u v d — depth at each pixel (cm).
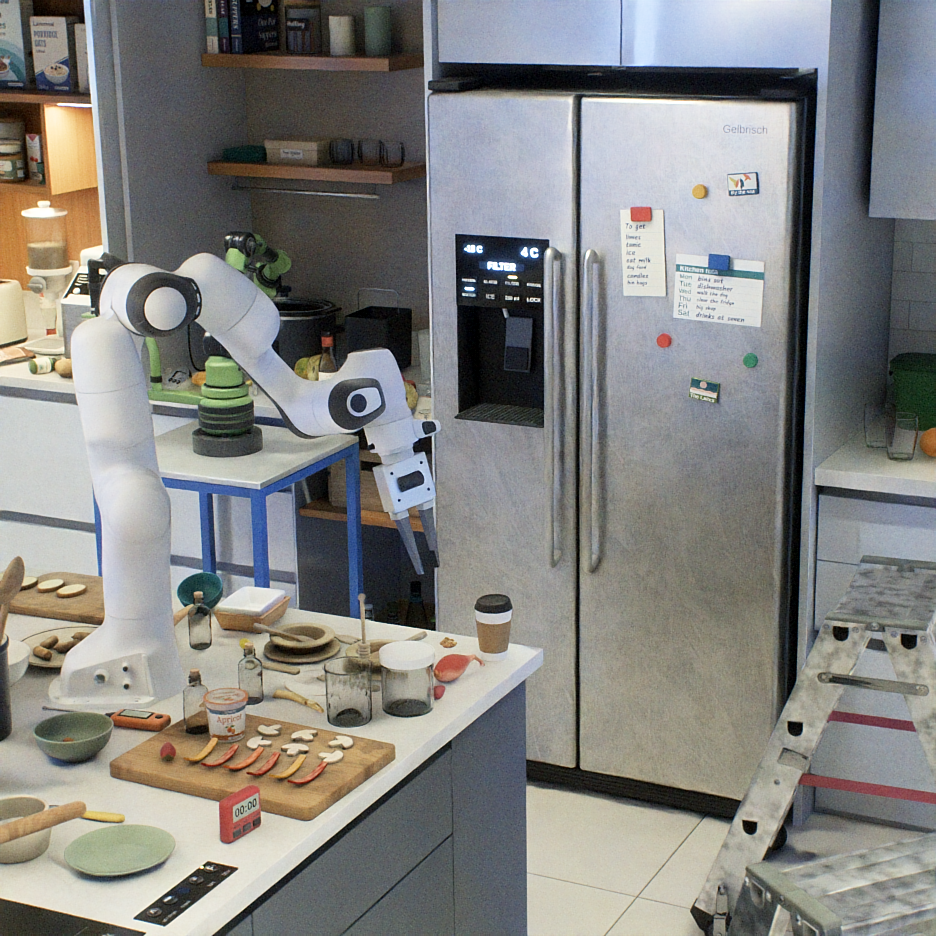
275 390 336.2
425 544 587.1
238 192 578.7
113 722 304.3
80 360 310.7
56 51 571.2
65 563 573.4
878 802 483.7
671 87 469.9
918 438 484.7
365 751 298.3
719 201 443.6
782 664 470.3
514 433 481.6
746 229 442.4
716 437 458.1
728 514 461.6
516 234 468.0
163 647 325.0
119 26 520.4
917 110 458.6
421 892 315.9
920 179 462.1
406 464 341.5
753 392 451.3
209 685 331.0
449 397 487.2
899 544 459.0
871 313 491.3
